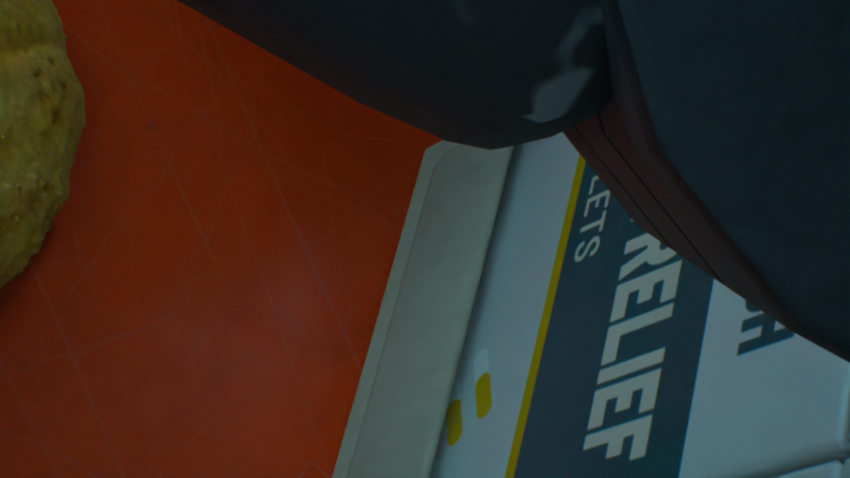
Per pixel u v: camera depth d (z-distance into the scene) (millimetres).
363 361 260
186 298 246
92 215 240
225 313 249
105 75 248
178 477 237
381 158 274
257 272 254
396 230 271
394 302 262
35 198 223
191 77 257
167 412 239
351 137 271
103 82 248
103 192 243
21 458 224
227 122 258
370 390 254
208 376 244
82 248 238
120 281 240
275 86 265
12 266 224
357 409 254
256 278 253
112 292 239
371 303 264
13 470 223
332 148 269
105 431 232
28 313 231
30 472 224
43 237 229
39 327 231
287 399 251
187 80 256
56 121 227
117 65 250
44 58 227
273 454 247
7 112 220
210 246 250
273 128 263
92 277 238
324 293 260
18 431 225
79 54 247
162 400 239
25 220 221
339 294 261
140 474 233
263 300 253
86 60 247
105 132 245
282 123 264
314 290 259
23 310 230
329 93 271
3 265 221
